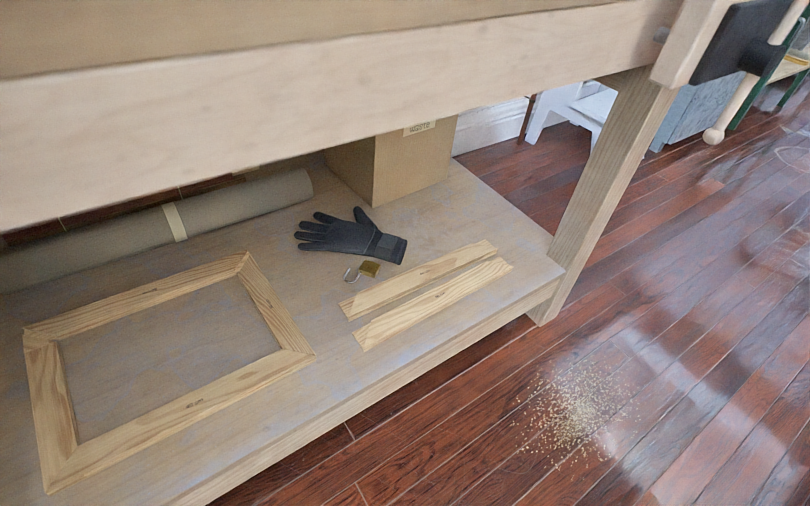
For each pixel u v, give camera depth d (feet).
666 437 3.143
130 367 2.407
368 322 2.777
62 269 2.670
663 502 2.817
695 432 3.191
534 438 3.048
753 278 4.495
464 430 3.044
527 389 3.322
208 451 2.127
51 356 2.350
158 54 0.780
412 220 3.563
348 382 2.461
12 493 1.925
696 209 5.329
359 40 1.001
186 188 3.429
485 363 3.457
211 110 0.902
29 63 0.686
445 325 2.816
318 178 3.871
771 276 4.544
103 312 2.582
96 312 2.578
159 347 2.513
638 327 3.873
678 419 3.255
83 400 2.252
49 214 0.843
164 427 2.134
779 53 1.646
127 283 2.828
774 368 3.681
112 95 0.783
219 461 2.098
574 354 3.598
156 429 2.124
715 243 4.867
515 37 1.290
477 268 3.142
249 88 0.920
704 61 1.582
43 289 2.733
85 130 0.792
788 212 5.469
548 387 3.352
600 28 1.506
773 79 6.700
